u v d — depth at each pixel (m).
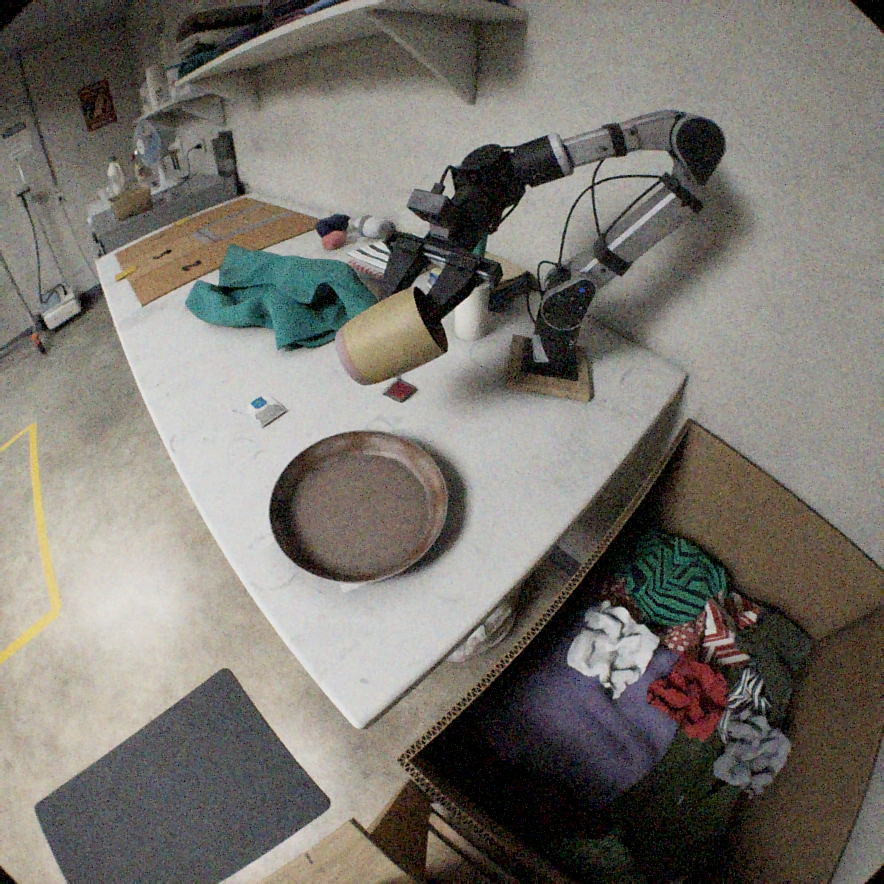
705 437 0.662
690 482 0.738
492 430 0.567
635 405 0.608
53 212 2.126
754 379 0.575
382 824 0.390
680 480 0.756
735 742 0.460
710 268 0.536
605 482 0.518
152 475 1.592
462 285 0.419
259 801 0.839
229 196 1.480
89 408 1.882
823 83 0.234
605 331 0.740
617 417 0.589
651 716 0.543
